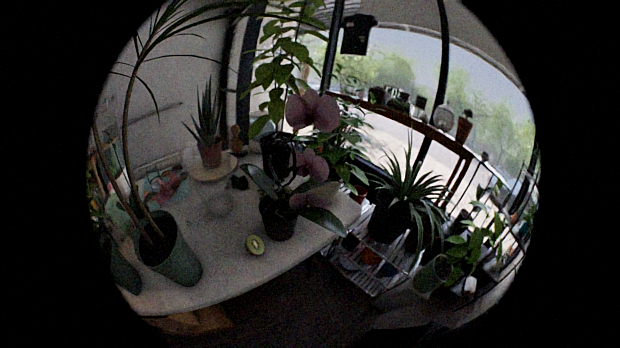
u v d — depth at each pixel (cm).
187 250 22.6
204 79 141.2
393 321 58.3
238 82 102.1
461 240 34.7
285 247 40.9
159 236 17.4
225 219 44.4
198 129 53.2
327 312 70.8
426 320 48.3
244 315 58.1
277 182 36.0
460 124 52.8
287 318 63.8
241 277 29.8
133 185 11.1
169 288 16.7
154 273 17.0
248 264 33.7
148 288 10.9
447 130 65.4
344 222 52.3
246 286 28.2
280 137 29.1
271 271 33.6
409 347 15.1
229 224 43.2
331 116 23.1
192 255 24.7
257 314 61.7
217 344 27.4
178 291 17.8
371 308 72.2
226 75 151.9
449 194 64.9
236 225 43.6
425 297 41.7
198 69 125.4
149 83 76.3
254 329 50.5
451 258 35.2
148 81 73.0
